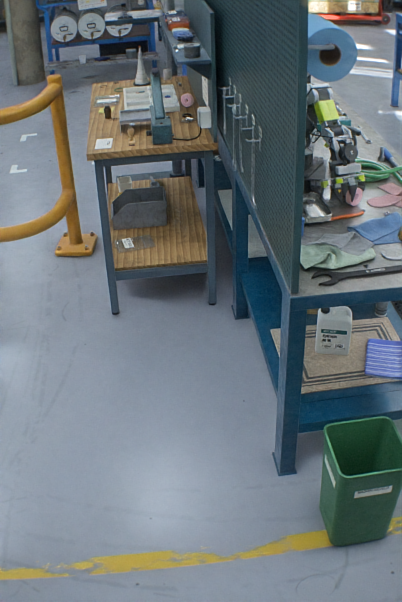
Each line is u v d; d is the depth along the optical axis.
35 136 5.854
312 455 2.691
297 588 2.179
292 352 2.276
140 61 3.814
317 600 2.134
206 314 3.521
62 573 2.253
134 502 2.522
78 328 3.456
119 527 2.424
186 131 3.195
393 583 2.164
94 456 2.725
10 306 3.642
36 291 3.756
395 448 2.232
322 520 2.417
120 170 5.107
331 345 2.757
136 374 3.145
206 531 2.401
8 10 6.795
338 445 2.328
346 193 2.471
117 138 3.155
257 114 2.248
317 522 2.411
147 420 2.892
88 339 3.377
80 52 8.515
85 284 3.797
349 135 2.351
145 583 2.219
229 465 2.666
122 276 3.428
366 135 3.111
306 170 2.636
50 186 4.926
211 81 2.910
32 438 2.814
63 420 2.903
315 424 2.483
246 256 3.282
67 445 2.778
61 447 2.769
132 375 3.140
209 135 3.140
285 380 2.347
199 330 3.410
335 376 2.674
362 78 7.100
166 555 2.316
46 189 4.885
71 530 2.413
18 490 2.574
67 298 3.687
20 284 3.823
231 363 3.189
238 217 3.159
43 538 2.381
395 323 2.954
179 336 3.374
